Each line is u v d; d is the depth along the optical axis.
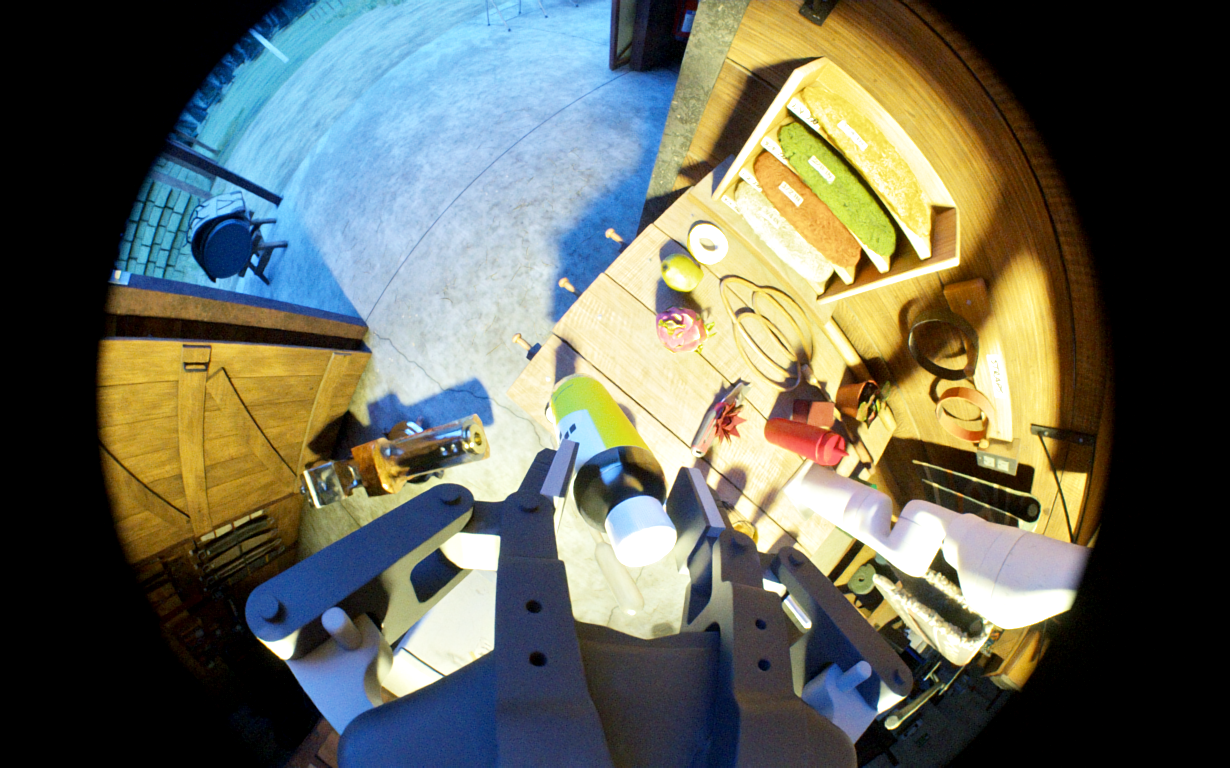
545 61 1.181
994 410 0.177
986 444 0.178
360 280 1.283
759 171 0.251
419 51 1.075
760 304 0.493
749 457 0.512
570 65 1.193
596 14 1.109
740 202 0.316
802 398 0.508
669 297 0.490
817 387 0.490
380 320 1.306
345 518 1.381
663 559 1.427
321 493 0.809
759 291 0.480
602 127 1.254
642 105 1.241
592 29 1.141
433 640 0.740
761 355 0.488
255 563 0.779
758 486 0.517
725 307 0.479
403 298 1.302
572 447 0.099
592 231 1.305
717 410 0.483
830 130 0.128
